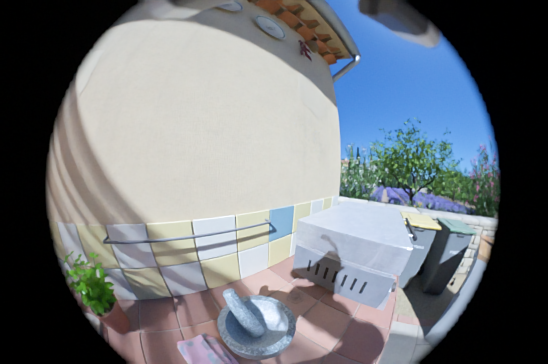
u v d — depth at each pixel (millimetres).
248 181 472
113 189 164
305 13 362
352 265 319
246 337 171
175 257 292
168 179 289
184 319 191
